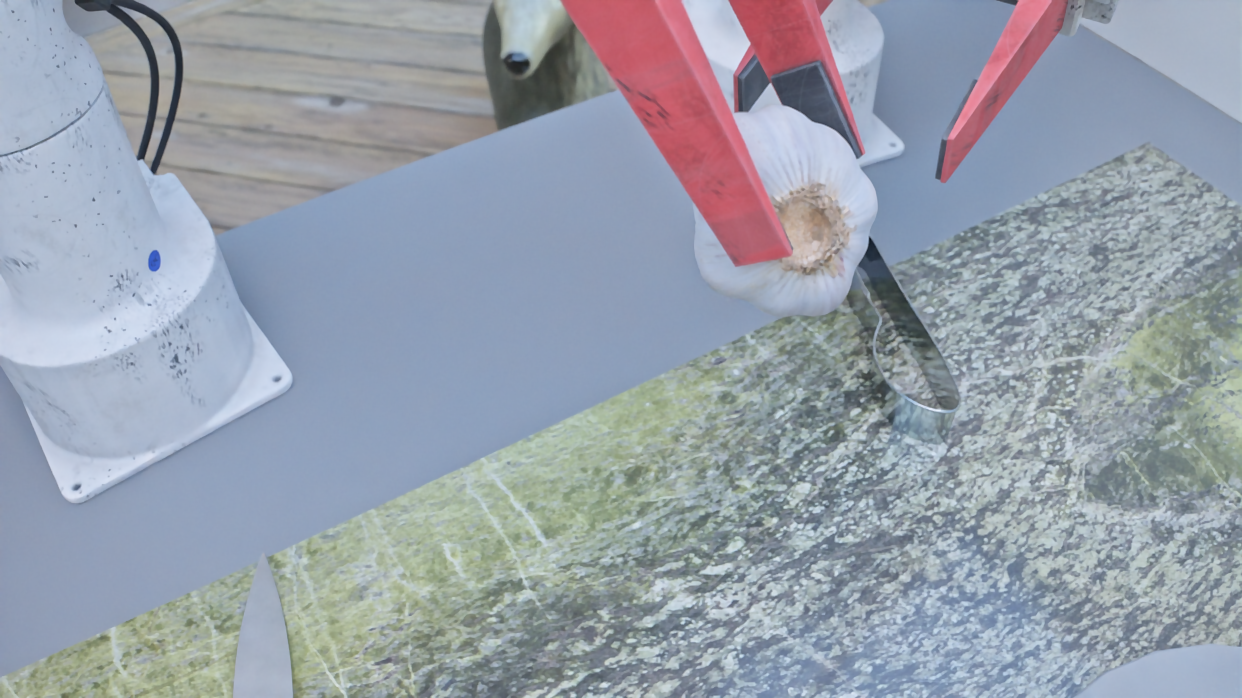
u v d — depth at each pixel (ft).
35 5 1.185
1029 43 1.086
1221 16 2.178
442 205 2.060
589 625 1.407
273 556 1.488
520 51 4.595
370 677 1.353
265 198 6.122
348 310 1.855
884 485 1.561
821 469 1.585
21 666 1.354
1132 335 1.770
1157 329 1.779
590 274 1.909
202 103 6.898
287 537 1.515
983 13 2.585
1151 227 1.977
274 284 1.907
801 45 0.957
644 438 1.635
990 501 1.534
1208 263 1.900
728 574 1.459
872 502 1.540
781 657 1.366
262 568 1.468
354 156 6.394
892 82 2.352
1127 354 1.738
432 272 1.921
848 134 0.981
